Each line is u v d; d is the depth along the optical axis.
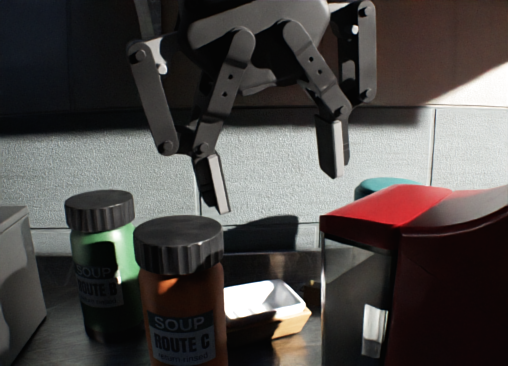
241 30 0.196
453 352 0.291
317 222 0.716
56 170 0.665
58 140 0.654
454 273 0.283
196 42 0.199
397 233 0.322
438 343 0.299
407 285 0.312
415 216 0.337
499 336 0.264
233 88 0.209
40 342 0.529
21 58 0.619
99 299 0.519
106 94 0.644
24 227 0.545
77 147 0.659
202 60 0.205
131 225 0.552
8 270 0.490
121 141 0.662
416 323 0.311
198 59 0.204
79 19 0.613
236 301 0.601
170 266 0.387
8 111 0.636
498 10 0.651
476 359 0.278
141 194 0.685
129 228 0.540
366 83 0.240
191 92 0.653
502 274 0.258
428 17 0.648
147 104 0.202
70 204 0.507
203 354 0.417
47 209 0.679
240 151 0.680
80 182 0.673
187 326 0.403
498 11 0.652
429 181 0.714
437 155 0.704
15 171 0.660
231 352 0.531
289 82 0.225
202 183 0.234
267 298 0.618
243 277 0.711
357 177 0.703
